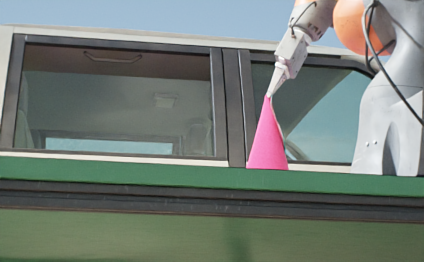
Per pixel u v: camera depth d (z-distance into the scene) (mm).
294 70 1896
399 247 1748
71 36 2996
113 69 3354
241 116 2908
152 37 3070
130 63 3103
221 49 3110
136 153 2751
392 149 1201
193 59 3218
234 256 1961
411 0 1257
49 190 999
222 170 1047
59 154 2698
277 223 1378
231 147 2833
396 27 1280
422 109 1151
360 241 1639
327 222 1364
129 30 3067
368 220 1098
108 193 1016
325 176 1078
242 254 1911
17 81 2819
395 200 1102
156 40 3059
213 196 1044
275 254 1909
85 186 1010
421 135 1138
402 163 1163
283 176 1064
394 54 1267
